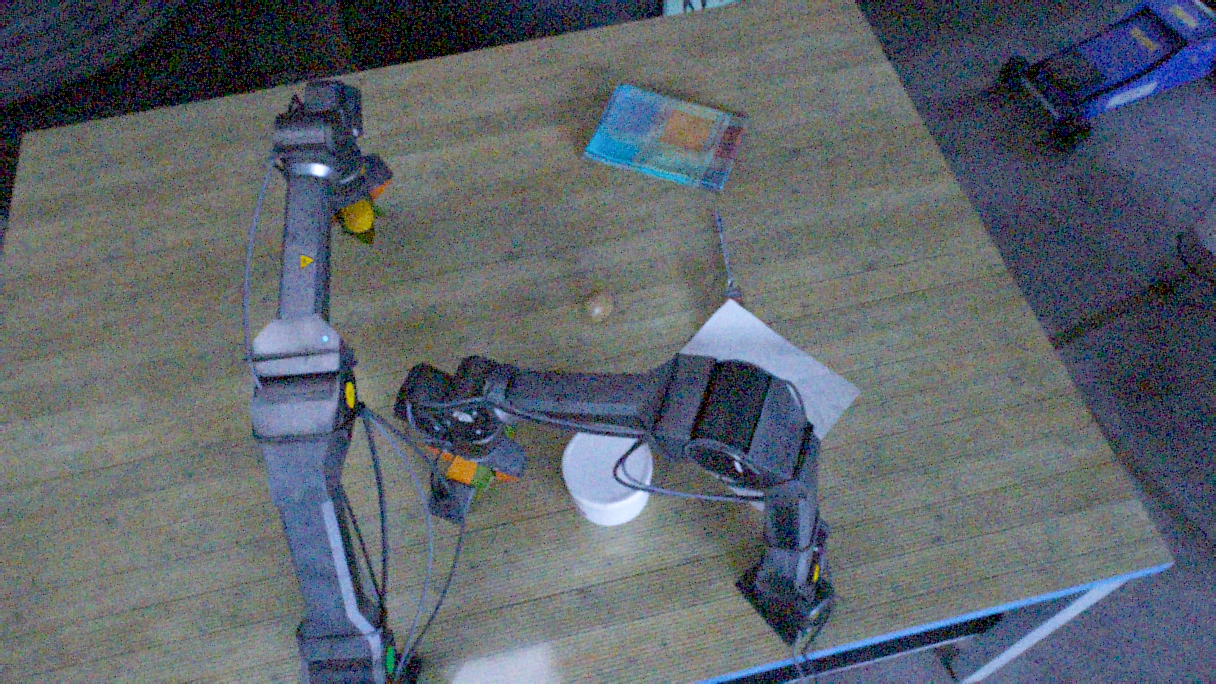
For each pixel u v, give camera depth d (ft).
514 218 4.537
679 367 2.508
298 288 2.790
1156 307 6.940
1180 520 6.048
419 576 3.586
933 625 3.458
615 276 4.324
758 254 4.361
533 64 5.128
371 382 4.065
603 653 3.403
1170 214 7.406
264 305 4.312
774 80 4.986
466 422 2.899
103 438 3.966
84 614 3.557
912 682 5.575
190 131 4.948
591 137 4.811
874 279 4.258
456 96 5.014
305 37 8.489
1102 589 3.831
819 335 4.107
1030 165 7.740
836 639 3.398
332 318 4.258
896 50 8.555
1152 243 7.259
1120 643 5.650
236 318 4.278
